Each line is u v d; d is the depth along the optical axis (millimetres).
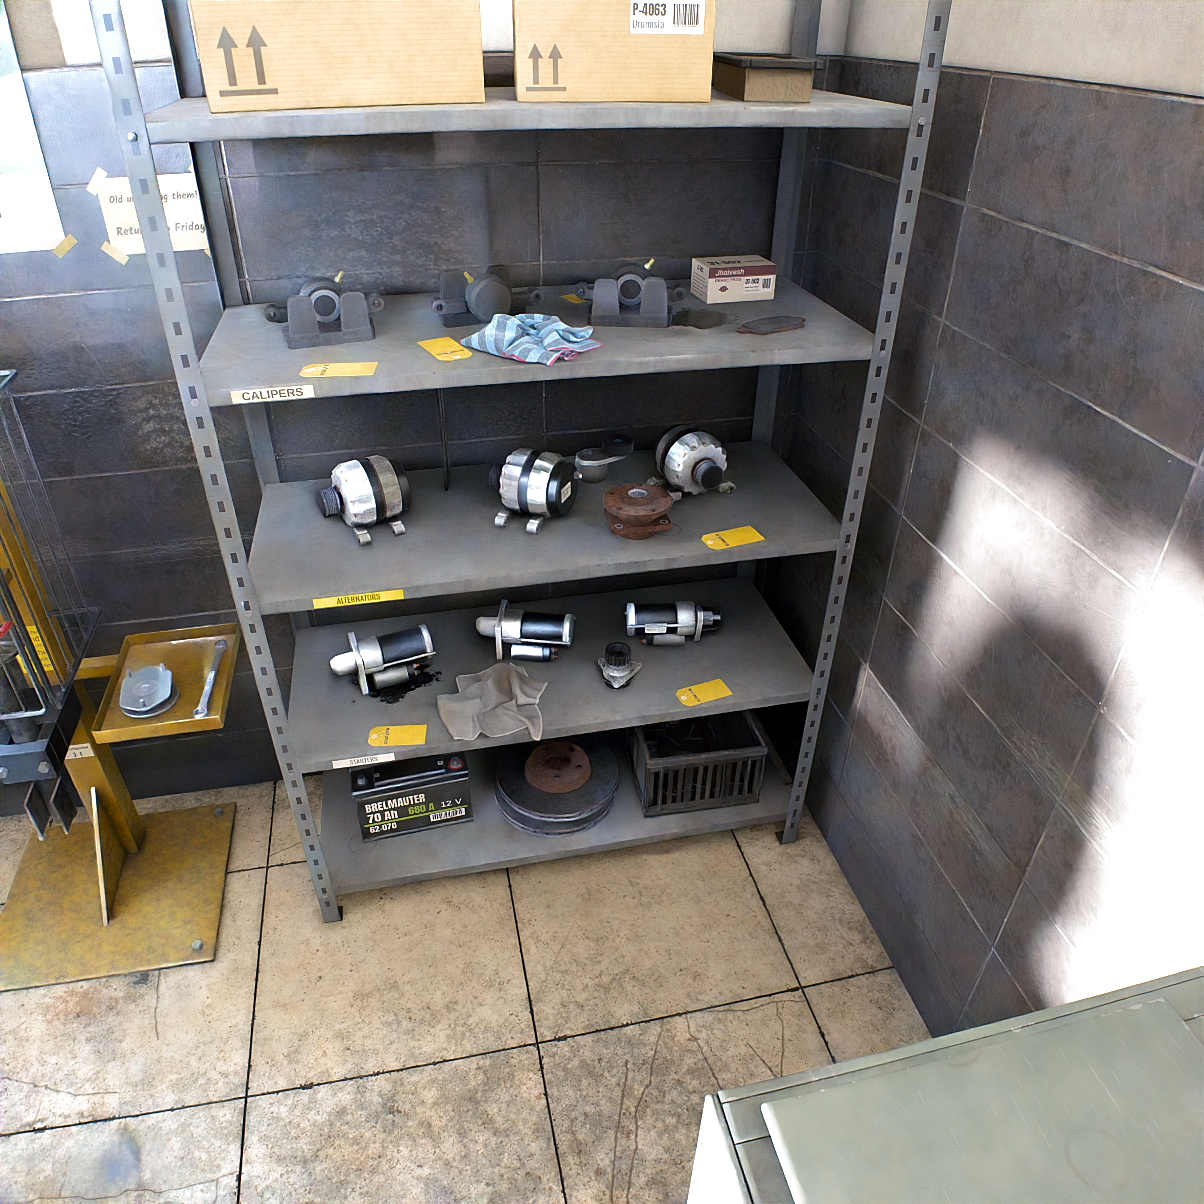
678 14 1260
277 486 1946
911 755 1811
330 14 1184
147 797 2390
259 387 1356
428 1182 1597
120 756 2295
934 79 1311
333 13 1184
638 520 1737
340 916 2084
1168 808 1146
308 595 1586
